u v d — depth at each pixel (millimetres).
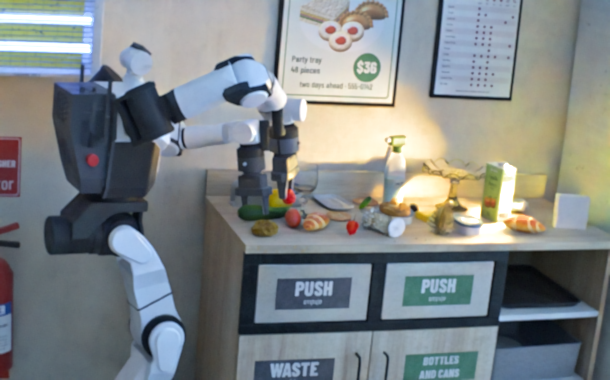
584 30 4046
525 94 4125
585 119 4042
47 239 3235
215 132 3522
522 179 4160
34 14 3401
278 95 3136
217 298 3650
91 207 3199
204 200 3825
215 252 3681
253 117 3838
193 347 3984
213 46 3735
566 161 4169
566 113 4197
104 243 3246
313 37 3814
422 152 4058
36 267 3742
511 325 4244
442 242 3514
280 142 3264
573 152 4122
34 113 3613
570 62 4148
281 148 3268
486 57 4023
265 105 3191
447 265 3548
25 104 3597
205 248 3818
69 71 3520
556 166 4241
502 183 3757
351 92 3904
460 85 4020
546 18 4073
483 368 3681
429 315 3575
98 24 3465
